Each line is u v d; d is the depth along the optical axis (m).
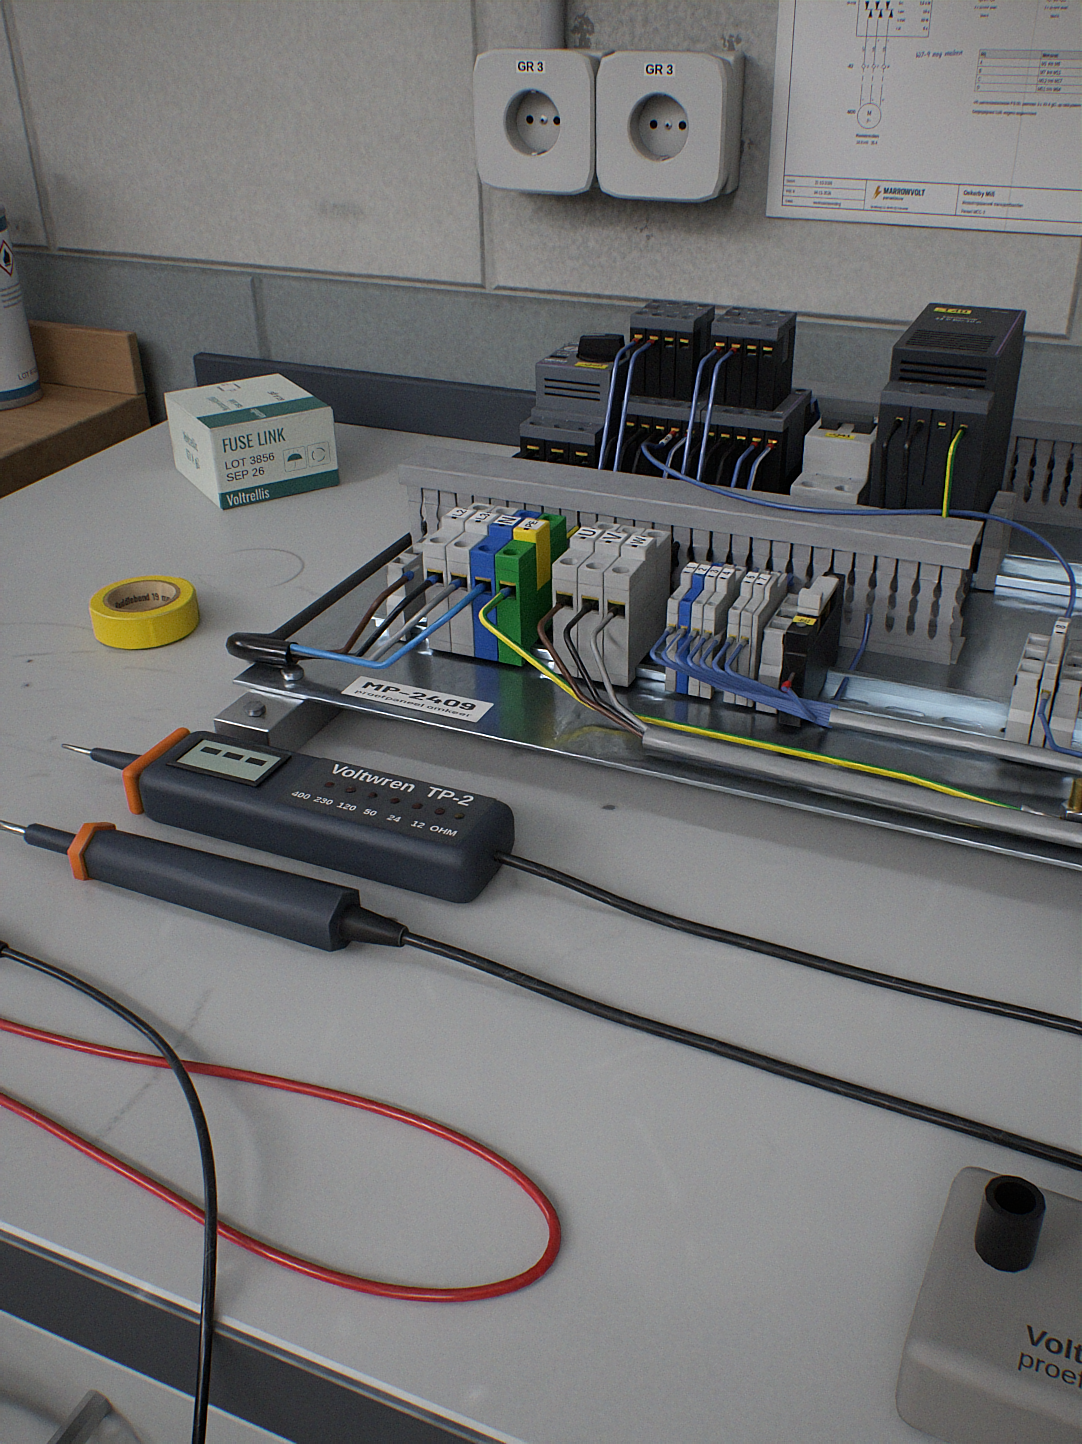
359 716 0.665
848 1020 0.477
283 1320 0.378
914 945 0.511
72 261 1.127
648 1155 0.427
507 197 0.949
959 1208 0.369
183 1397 0.475
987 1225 0.348
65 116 1.066
